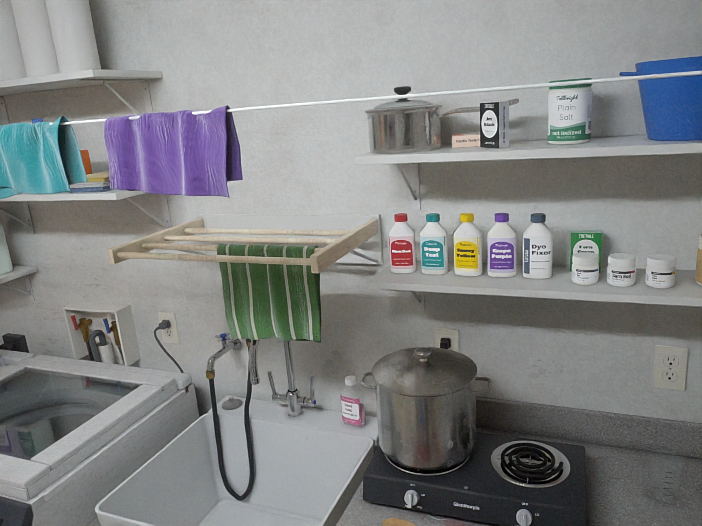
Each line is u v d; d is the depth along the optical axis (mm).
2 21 1663
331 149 1576
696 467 1373
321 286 1710
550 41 1303
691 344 1368
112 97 1806
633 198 1328
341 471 1695
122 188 931
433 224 1407
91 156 1905
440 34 1387
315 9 1485
